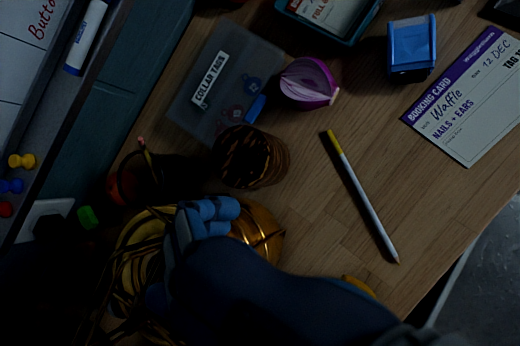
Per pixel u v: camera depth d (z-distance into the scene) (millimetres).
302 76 437
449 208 414
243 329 120
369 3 442
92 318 629
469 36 407
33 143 414
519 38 390
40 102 410
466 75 406
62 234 635
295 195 486
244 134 404
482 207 401
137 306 293
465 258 997
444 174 416
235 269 128
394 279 436
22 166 411
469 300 992
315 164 475
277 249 455
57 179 537
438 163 418
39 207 529
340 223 462
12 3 330
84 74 368
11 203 428
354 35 424
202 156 543
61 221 555
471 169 405
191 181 547
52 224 540
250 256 133
